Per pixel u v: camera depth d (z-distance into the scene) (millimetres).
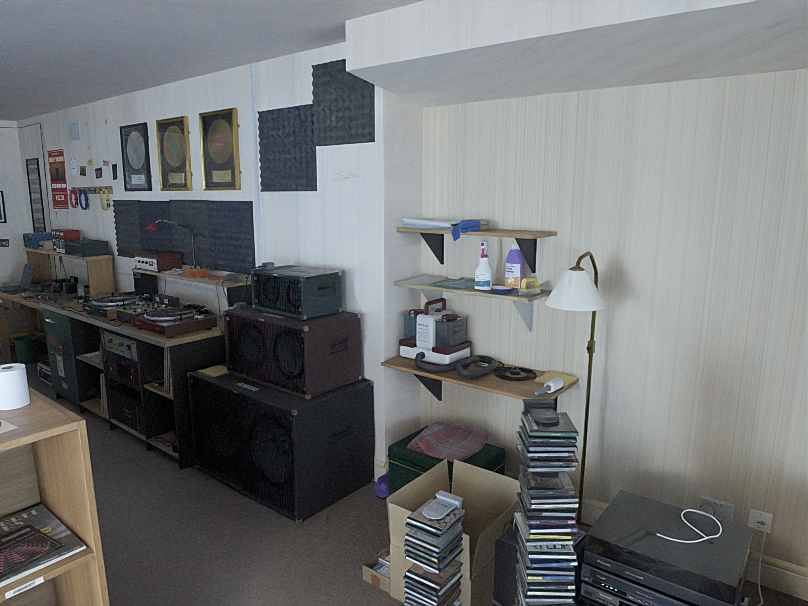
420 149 3279
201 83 3955
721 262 2414
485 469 2621
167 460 3684
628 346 2720
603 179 2675
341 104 3148
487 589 2281
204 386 3357
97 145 5076
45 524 1584
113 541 2810
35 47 3103
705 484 2589
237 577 2555
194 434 3507
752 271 2345
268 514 3069
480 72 2576
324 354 3025
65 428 1390
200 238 4221
